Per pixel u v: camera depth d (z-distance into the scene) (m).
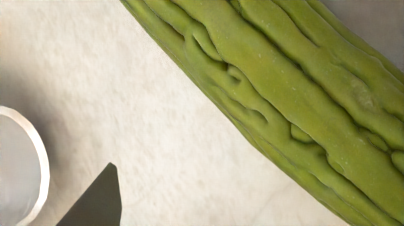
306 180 0.223
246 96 0.226
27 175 0.370
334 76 0.214
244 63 0.222
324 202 0.226
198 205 0.309
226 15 0.224
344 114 0.213
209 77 0.230
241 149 0.285
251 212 0.291
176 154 0.308
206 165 0.299
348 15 0.239
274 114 0.223
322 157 0.219
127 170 0.331
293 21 0.222
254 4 0.223
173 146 0.308
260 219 0.289
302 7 0.223
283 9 0.224
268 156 0.230
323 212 0.268
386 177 0.207
